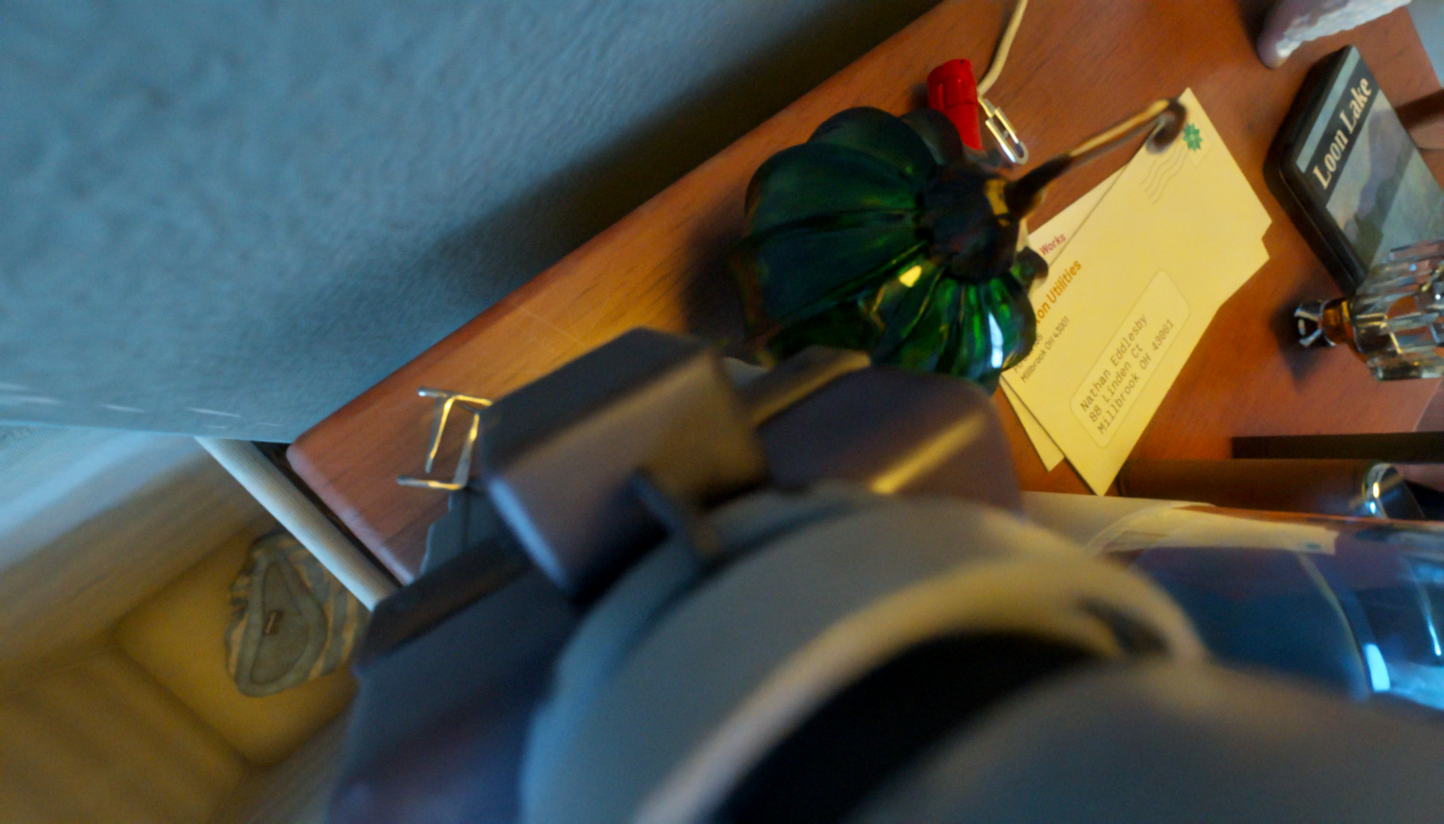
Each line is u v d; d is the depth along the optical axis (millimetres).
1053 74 312
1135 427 312
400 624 86
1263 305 365
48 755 577
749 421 73
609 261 220
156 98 90
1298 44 367
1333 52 397
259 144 112
